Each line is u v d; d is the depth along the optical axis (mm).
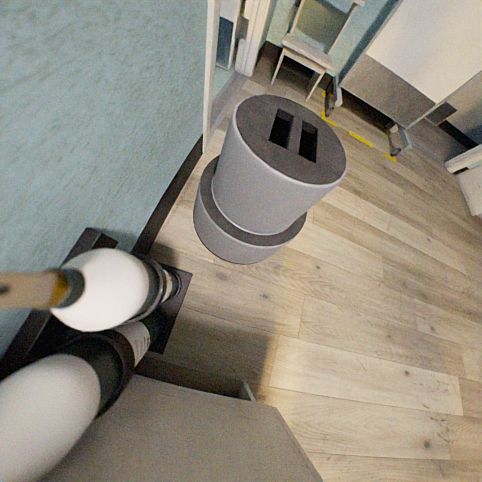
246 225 383
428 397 588
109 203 264
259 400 453
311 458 429
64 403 115
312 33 992
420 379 606
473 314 838
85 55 140
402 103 989
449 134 1974
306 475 212
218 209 402
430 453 514
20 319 172
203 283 528
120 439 190
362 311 641
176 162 477
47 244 179
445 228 1059
